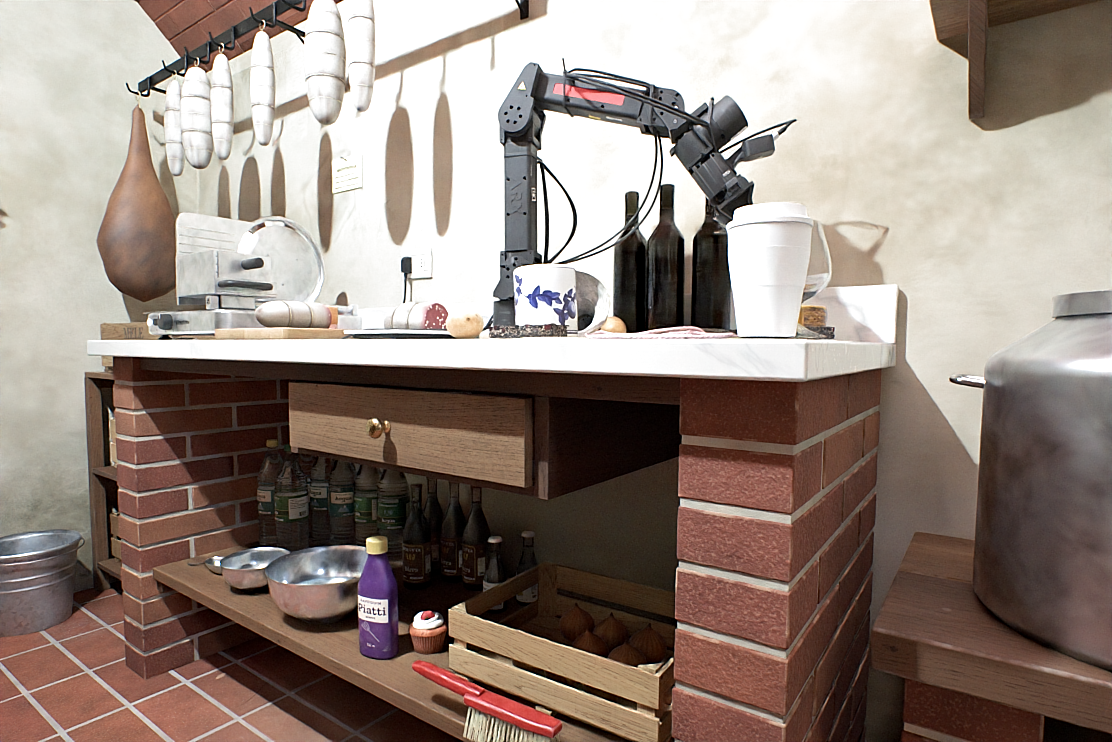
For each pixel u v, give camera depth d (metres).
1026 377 0.657
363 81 1.381
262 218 1.644
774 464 0.640
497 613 1.374
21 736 1.383
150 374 1.605
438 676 0.976
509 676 1.019
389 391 0.985
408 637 1.255
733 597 0.671
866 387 0.958
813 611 0.728
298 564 1.423
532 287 0.917
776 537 0.642
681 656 0.709
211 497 1.745
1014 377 0.674
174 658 1.680
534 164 1.083
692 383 0.686
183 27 2.270
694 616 0.699
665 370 0.650
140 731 1.407
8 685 1.589
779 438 0.634
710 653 0.689
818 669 0.765
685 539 0.701
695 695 0.704
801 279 0.658
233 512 1.799
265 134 1.632
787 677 0.642
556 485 0.850
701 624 0.694
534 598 1.414
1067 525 0.616
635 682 0.889
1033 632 0.650
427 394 0.934
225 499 1.778
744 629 0.666
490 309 1.570
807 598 0.699
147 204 2.083
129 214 2.045
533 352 0.749
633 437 1.025
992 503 0.710
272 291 1.473
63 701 1.521
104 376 2.063
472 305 1.605
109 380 2.206
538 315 0.917
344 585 1.253
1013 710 0.652
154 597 1.635
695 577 0.696
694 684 0.702
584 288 1.056
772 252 0.644
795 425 0.625
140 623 1.619
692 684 0.703
